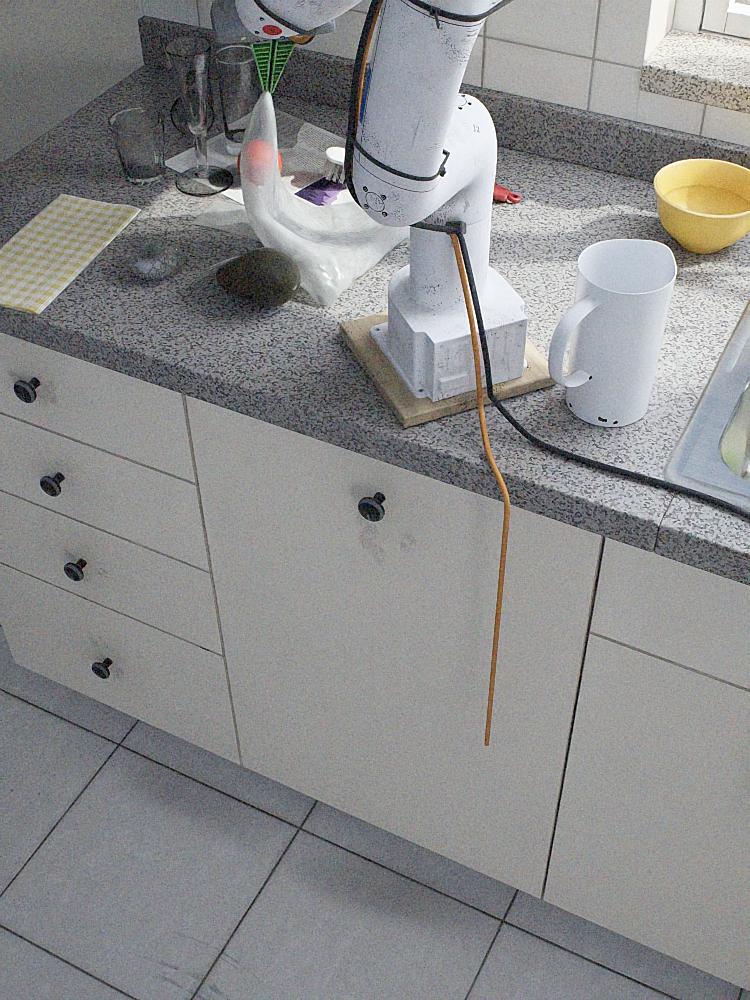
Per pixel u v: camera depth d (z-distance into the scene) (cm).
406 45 95.1
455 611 141.2
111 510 161.5
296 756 180.8
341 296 141.8
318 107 175.4
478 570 134.7
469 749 158.2
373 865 190.2
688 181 150.0
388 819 180.1
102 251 149.1
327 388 129.8
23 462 164.1
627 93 155.1
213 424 140.0
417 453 124.1
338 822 195.7
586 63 155.1
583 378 120.7
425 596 142.0
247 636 165.8
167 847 192.7
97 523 165.2
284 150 166.3
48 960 179.5
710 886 152.8
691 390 129.1
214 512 150.9
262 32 112.0
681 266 145.7
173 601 168.9
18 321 141.0
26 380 151.6
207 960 179.4
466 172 111.2
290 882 188.3
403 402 125.7
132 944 181.2
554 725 146.4
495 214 154.3
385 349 131.3
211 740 190.2
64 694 214.2
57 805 198.3
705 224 140.9
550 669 139.9
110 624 181.5
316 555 146.8
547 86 159.7
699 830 146.4
